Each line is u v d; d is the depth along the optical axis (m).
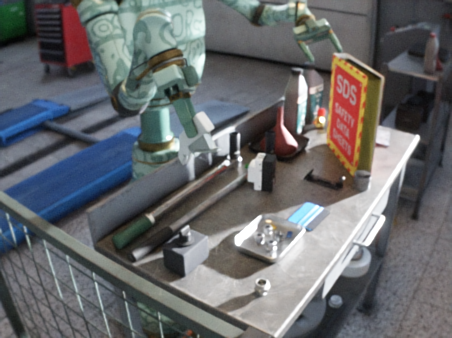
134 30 0.784
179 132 3.520
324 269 0.946
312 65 1.556
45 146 3.552
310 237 1.049
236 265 0.963
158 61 0.790
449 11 4.166
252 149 1.433
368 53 4.889
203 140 0.827
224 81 5.012
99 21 1.034
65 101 4.261
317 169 1.346
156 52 0.792
